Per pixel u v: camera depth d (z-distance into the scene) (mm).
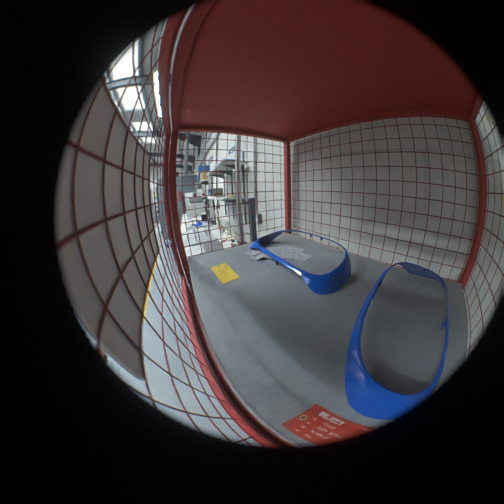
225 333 195
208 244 1270
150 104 2034
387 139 382
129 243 93
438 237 281
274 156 921
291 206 825
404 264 316
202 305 259
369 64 140
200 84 207
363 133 450
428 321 132
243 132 573
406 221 382
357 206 536
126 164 88
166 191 408
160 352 538
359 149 482
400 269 359
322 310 263
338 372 113
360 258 482
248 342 182
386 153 400
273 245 652
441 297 168
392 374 69
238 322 229
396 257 418
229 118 438
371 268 403
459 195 200
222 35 77
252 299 304
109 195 57
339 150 555
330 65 179
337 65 174
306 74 223
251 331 209
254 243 602
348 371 92
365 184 494
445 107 123
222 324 216
